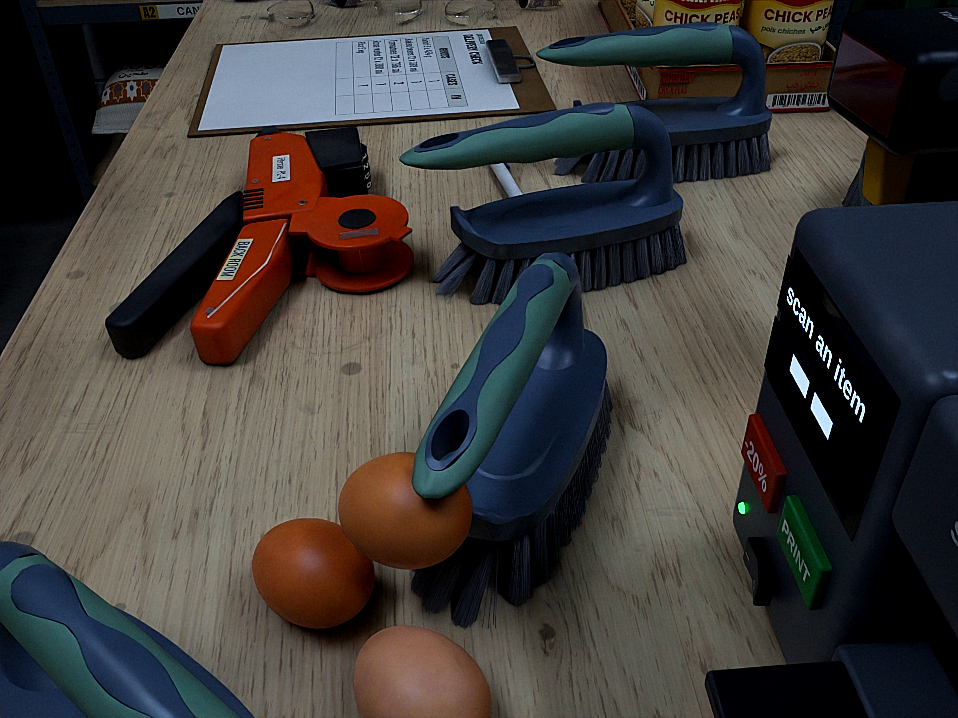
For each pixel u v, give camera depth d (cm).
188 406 48.9
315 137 66.8
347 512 33.0
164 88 85.6
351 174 63.7
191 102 82.8
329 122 77.8
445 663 31.4
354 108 80.1
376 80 85.3
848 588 28.7
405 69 87.4
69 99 254.3
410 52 91.2
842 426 28.0
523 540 37.7
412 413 48.2
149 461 45.6
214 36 97.3
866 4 229.1
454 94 82.2
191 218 65.5
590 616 37.8
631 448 45.7
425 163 50.9
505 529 36.4
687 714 34.2
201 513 42.8
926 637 30.0
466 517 32.7
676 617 37.7
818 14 74.2
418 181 69.5
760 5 74.9
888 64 37.5
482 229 55.3
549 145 52.4
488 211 57.1
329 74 86.7
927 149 38.3
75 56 273.7
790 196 66.5
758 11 75.3
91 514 42.8
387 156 73.1
